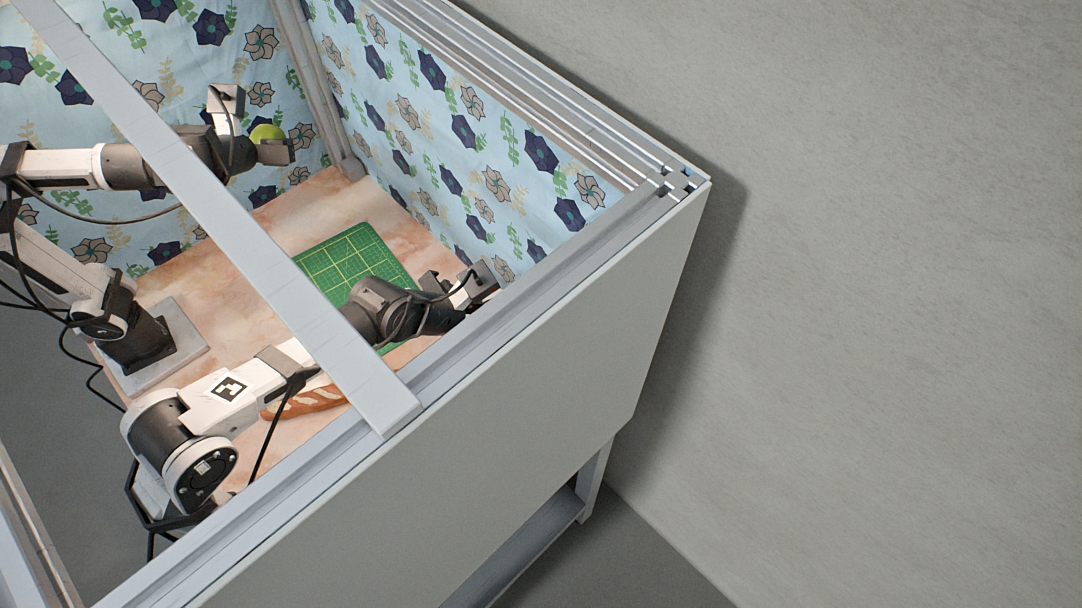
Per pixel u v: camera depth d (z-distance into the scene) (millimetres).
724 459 1087
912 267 569
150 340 1062
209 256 1231
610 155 589
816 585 1132
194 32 993
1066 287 481
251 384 607
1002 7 401
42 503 1675
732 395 936
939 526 772
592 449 975
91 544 1618
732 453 1051
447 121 899
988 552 736
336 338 460
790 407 845
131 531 1636
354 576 547
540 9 718
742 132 615
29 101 895
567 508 1439
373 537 519
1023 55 409
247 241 509
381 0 764
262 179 1261
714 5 551
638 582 1570
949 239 526
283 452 1015
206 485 579
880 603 1001
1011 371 562
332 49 1065
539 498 919
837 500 904
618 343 685
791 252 667
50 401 1834
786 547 1125
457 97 833
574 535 1631
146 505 592
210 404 580
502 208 936
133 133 577
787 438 899
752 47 549
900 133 500
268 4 1048
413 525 575
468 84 790
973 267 526
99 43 911
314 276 1202
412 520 564
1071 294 481
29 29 843
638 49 647
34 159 744
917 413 679
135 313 1028
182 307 1166
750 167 635
